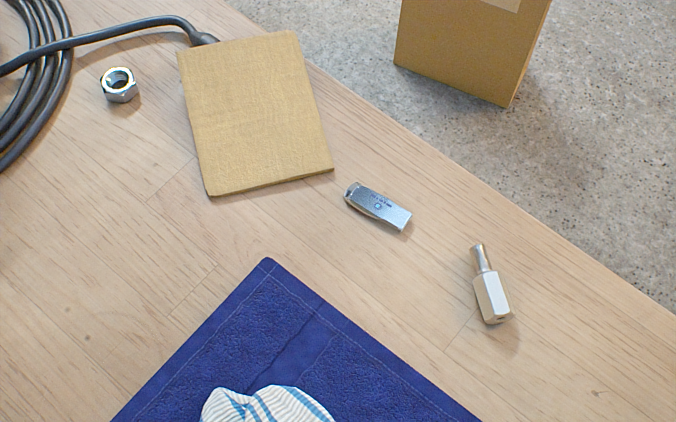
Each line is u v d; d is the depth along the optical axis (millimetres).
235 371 399
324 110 481
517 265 434
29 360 406
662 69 1592
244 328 410
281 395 387
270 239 439
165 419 387
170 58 498
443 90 1561
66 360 406
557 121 1530
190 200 450
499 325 418
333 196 453
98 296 422
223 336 407
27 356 407
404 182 458
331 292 425
